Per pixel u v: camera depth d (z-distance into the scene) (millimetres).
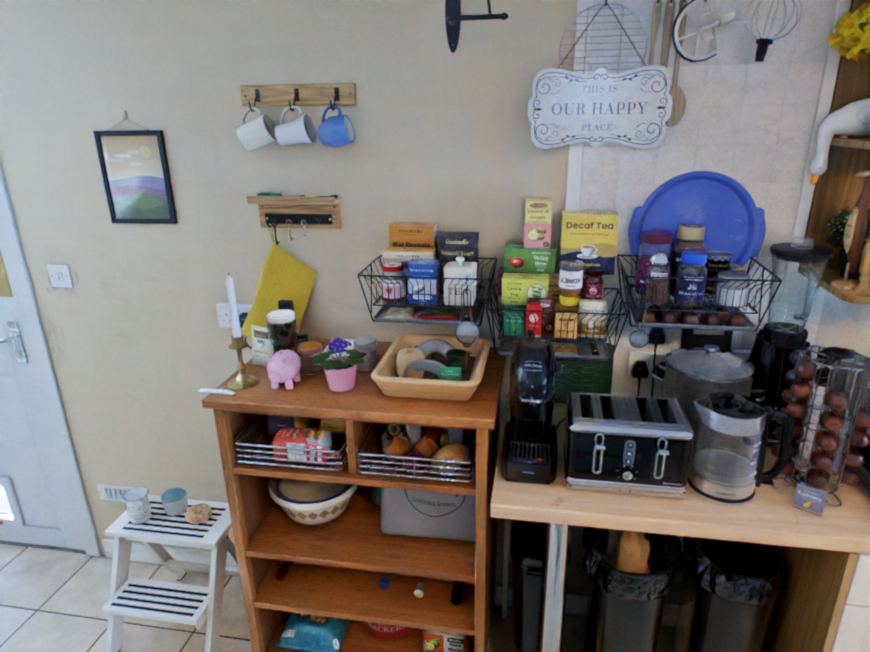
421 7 1666
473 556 1789
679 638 1867
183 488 2201
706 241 1724
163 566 2563
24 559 2615
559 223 1805
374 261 1859
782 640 1664
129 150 1953
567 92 1614
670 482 1446
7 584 2477
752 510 1420
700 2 1544
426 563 1764
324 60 1759
